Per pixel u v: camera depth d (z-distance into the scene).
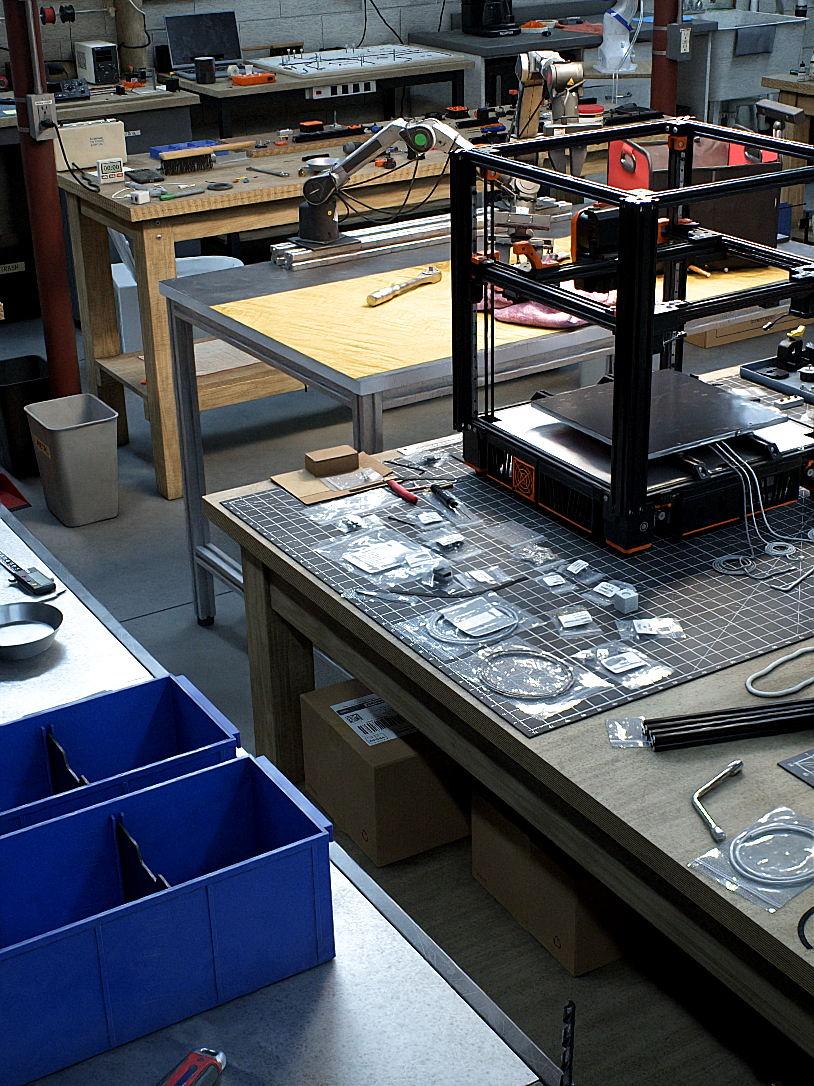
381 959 1.322
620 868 1.976
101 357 4.972
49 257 4.509
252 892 1.251
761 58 7.689
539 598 2.360
